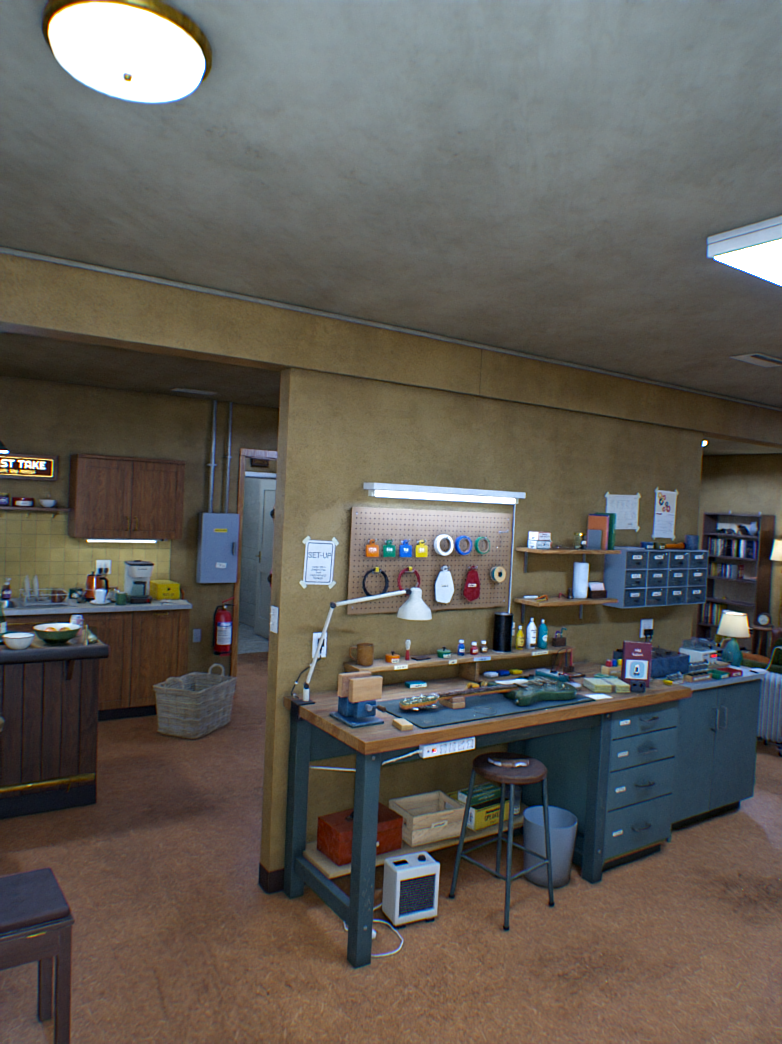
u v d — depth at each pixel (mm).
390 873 3121
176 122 1642
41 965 2408
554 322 3261
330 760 3458
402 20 1254
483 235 2254
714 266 2416
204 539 6470
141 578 5946
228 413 6644
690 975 2838
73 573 5978
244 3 1226
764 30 1222
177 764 4841
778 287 2594
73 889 3248
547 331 3433
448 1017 2548
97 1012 2477
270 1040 2394
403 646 3657
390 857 3276
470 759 3936
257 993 2626
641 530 4620
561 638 4144
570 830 3472
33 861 3471
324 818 3301
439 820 3459
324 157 1785
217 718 5628
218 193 2029
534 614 4142
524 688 3443
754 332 3240
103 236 2415
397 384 3560
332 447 3382
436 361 3631
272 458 6904
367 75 1426
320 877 3108
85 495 5704
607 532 4191
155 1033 2395
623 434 4482
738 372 4147
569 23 1238
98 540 5878
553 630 4232
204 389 5902
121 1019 2451
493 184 1890
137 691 5741
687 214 2010
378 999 2627
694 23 1217
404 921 3096
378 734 2828
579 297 2858
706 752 4207
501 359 3862
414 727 2939
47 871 2407
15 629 5240
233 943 2919
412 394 3611
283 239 2374
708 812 4375
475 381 3773
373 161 1794
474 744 3045
